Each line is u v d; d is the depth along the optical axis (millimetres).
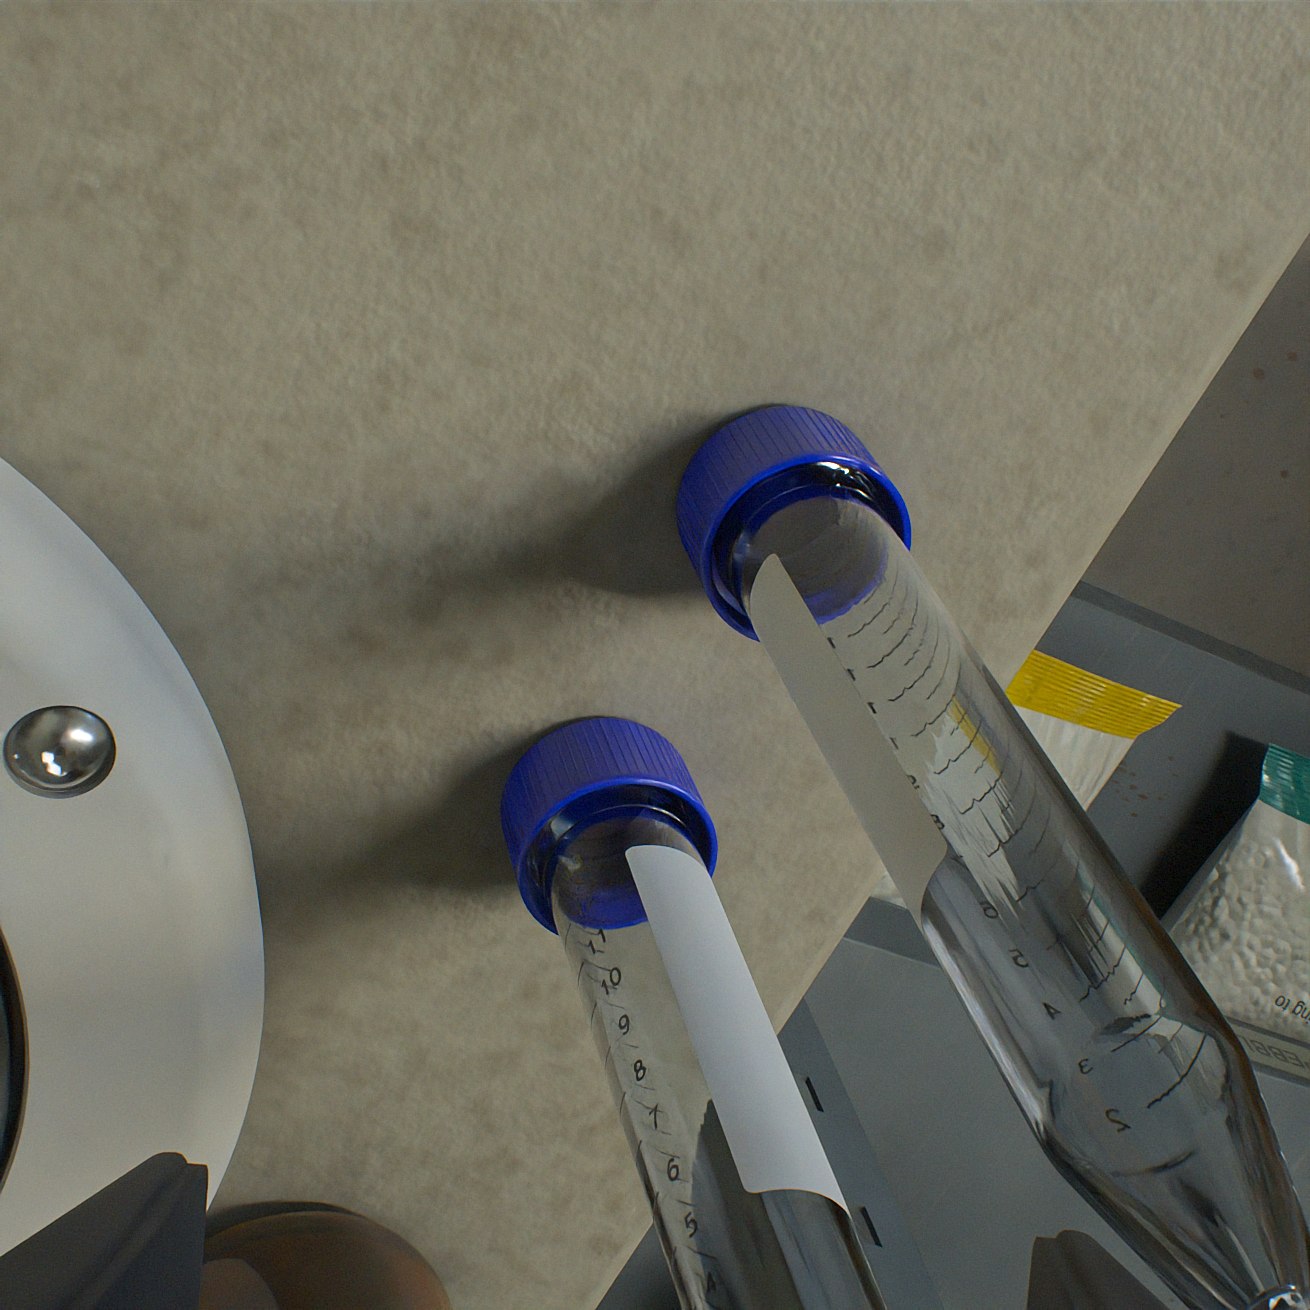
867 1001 739
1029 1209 805
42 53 202
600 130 217
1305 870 1253
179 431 223
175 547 229
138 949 230
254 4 204
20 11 200
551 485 235
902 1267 574
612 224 222
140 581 230
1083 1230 817
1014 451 245
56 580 212
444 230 218
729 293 228
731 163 221
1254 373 1319
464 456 231
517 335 225
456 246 219
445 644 241
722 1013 211
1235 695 1267
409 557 235
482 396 228
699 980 215
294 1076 266
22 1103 237
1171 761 1280
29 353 215
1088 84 225
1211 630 1405
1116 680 1243
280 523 230
